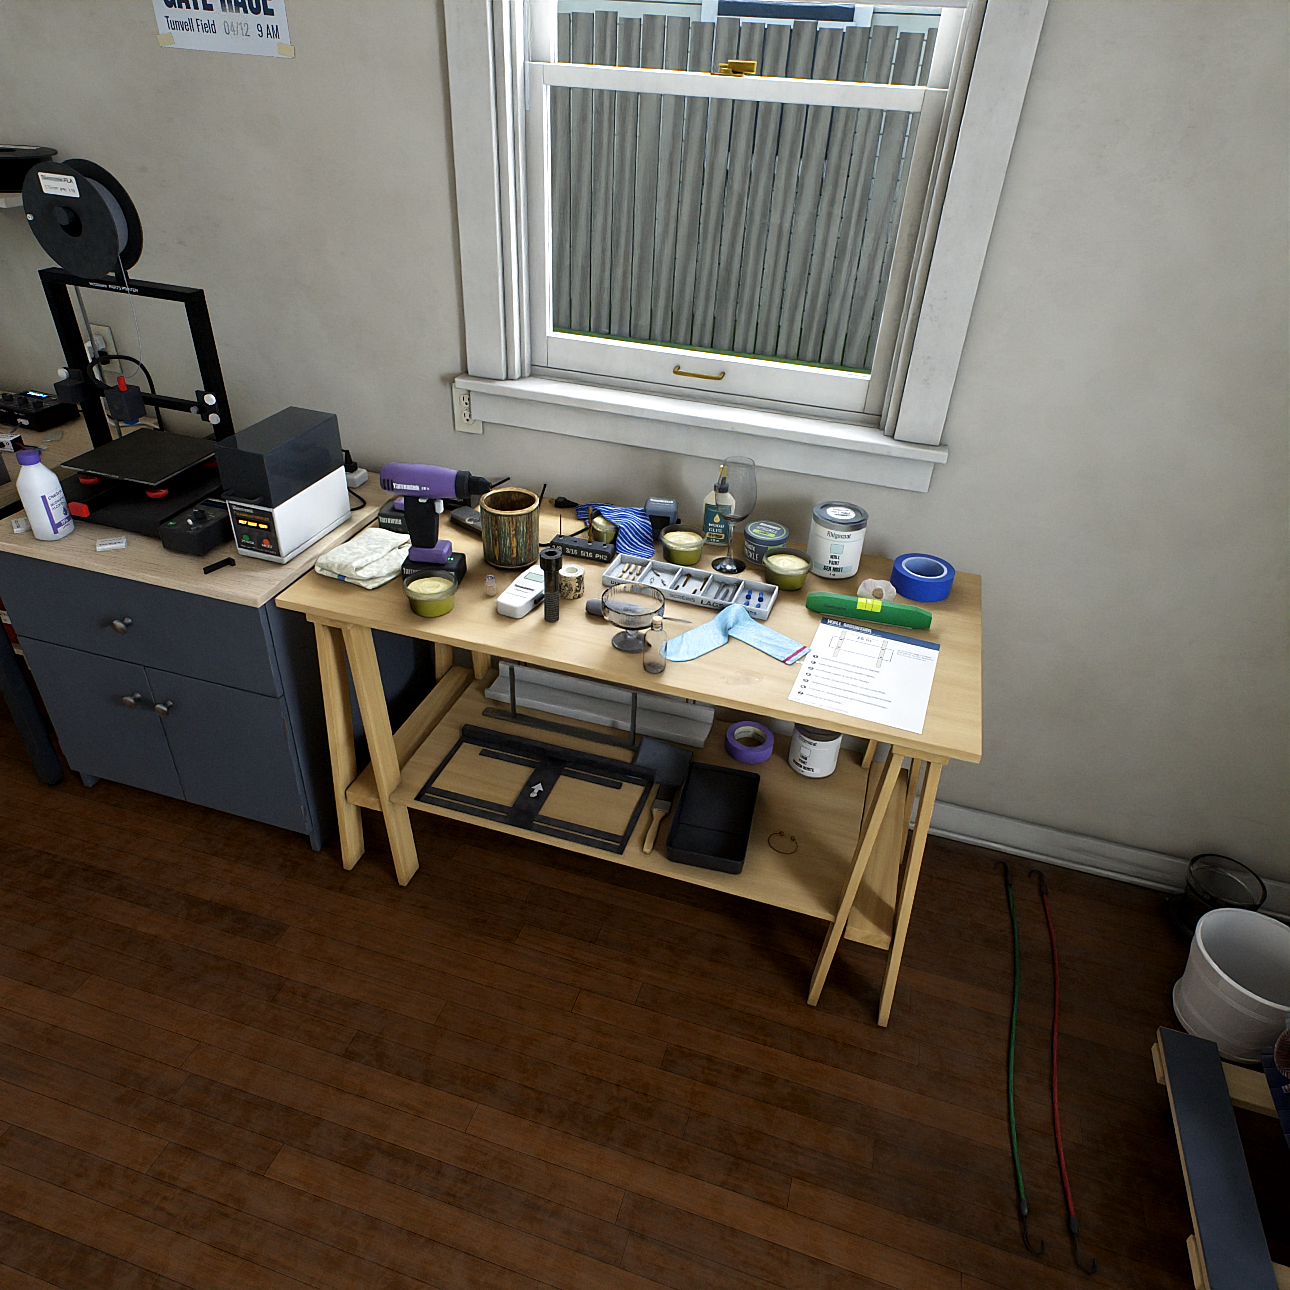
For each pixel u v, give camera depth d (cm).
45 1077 170.3
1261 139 144.4
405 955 195.0
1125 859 219.8
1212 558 179.1
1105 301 161.7
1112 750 207.4
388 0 170.8
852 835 193.1
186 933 197.3
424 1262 147.9
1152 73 144.0
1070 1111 173.9
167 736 208.3
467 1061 176.0
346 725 193.2
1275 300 154.6
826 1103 172.5
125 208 176.7
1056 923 210.6
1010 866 224.5
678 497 206.3
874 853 191.4
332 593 170.9
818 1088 174.9
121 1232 149.8
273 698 190.7
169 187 203.9
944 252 163.4
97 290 223.9
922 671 158.7
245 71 185.6
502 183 181.9
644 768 203.7
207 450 206.1
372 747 188.1
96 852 214.8
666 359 196.9
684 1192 158.3
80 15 189.8
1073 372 169.1
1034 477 180.9
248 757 203.6
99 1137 161.9
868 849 162.7
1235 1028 179.3
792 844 190.1
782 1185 160.0
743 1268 149.2
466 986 189.4
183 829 221.9
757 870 183.7
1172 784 207.4
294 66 182.1
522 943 198.8
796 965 197.5
